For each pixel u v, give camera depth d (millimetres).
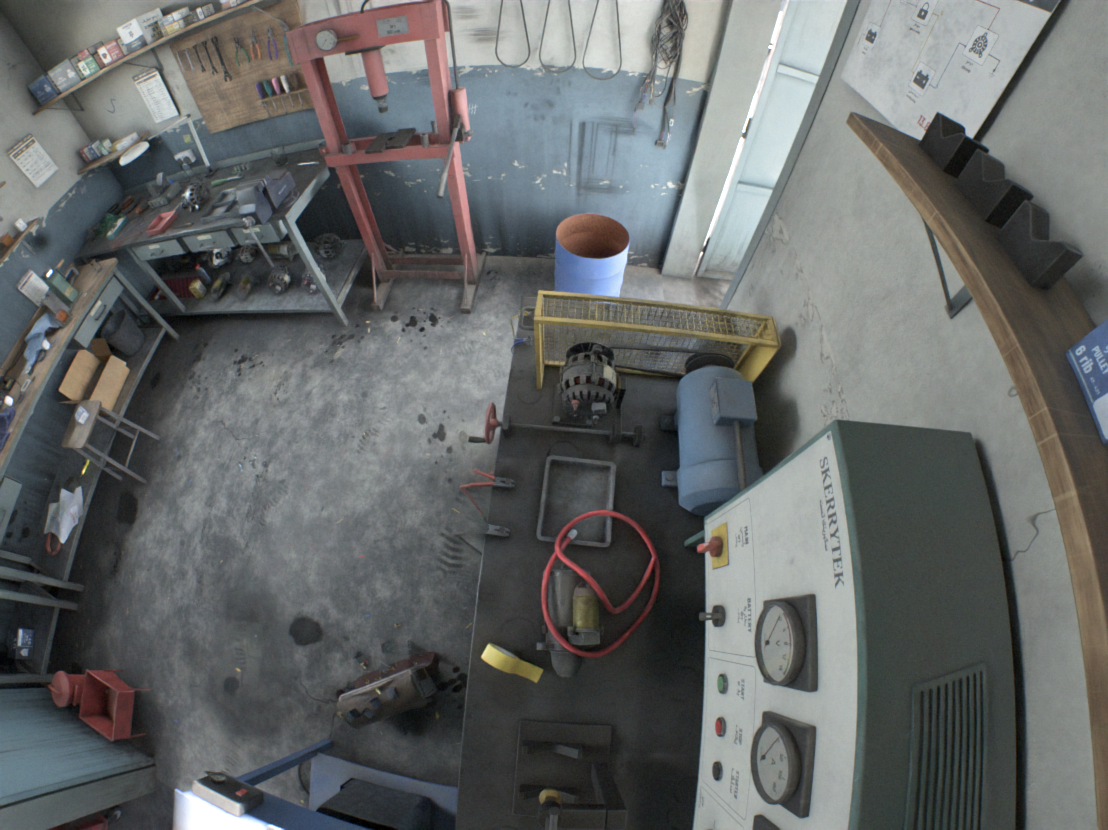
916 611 277
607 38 1367
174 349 2206
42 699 867
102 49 850
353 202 1860
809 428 828
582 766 700
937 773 196
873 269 611
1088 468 132
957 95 324
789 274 940
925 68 365
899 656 258
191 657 1342
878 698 242
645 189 2080
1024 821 152
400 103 1658
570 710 771
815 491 391
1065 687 179
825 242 768
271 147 1789
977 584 283
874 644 266
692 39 1320
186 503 1717
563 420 1094
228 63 1264
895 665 255
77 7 703
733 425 835
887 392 578
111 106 1238
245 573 1591
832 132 685
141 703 1156
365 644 1507
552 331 1247
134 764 898
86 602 1332
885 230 566
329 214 2279
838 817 209
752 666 452
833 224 731
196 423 1949
